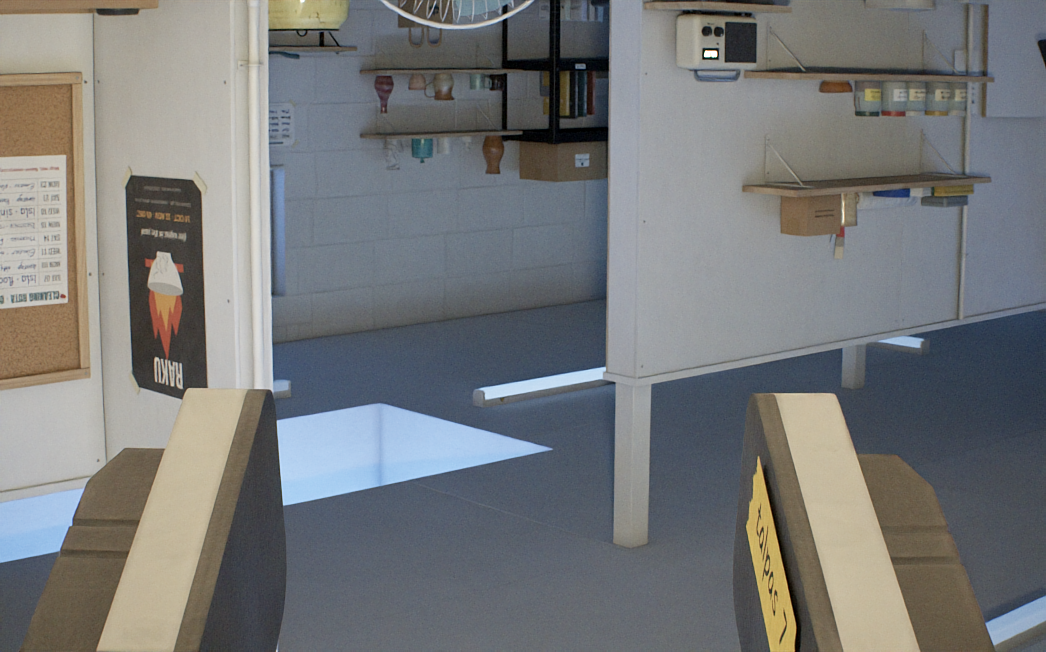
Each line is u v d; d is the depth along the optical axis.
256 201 2.878
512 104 8.505
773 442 0.125
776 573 0.117
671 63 4.339
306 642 3.760
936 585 0.115
